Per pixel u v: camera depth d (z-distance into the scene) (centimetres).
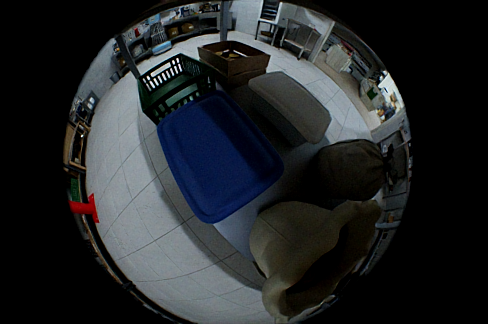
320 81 104.3
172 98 45.1
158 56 108.6
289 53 126.2
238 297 33.3
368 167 14.5
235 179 24.7
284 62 105.9
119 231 37.7
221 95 31.3
